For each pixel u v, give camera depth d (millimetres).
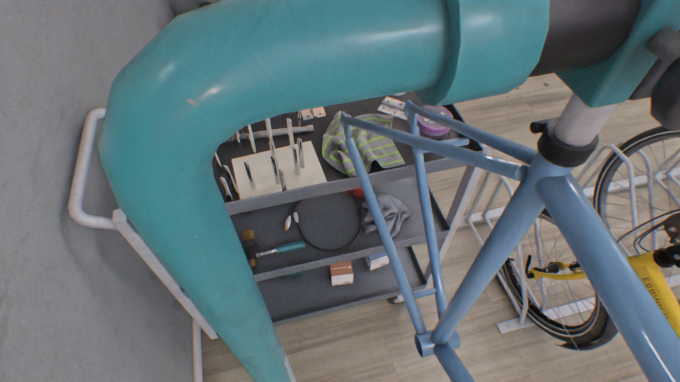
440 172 1936
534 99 2261
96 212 867
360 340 1447
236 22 151
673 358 237
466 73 166
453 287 1568
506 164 337
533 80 2368
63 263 702
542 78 2379
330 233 1088
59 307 664
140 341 955
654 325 246
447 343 657
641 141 1398
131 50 1378
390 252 699
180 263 245
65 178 768
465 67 164
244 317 339
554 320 1482
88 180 861
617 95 207
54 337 634
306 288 1362
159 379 1023
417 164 739
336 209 1137
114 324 843
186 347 1302
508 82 180
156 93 157
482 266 435
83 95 923
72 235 750
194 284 270
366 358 1408
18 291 574
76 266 742
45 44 798
